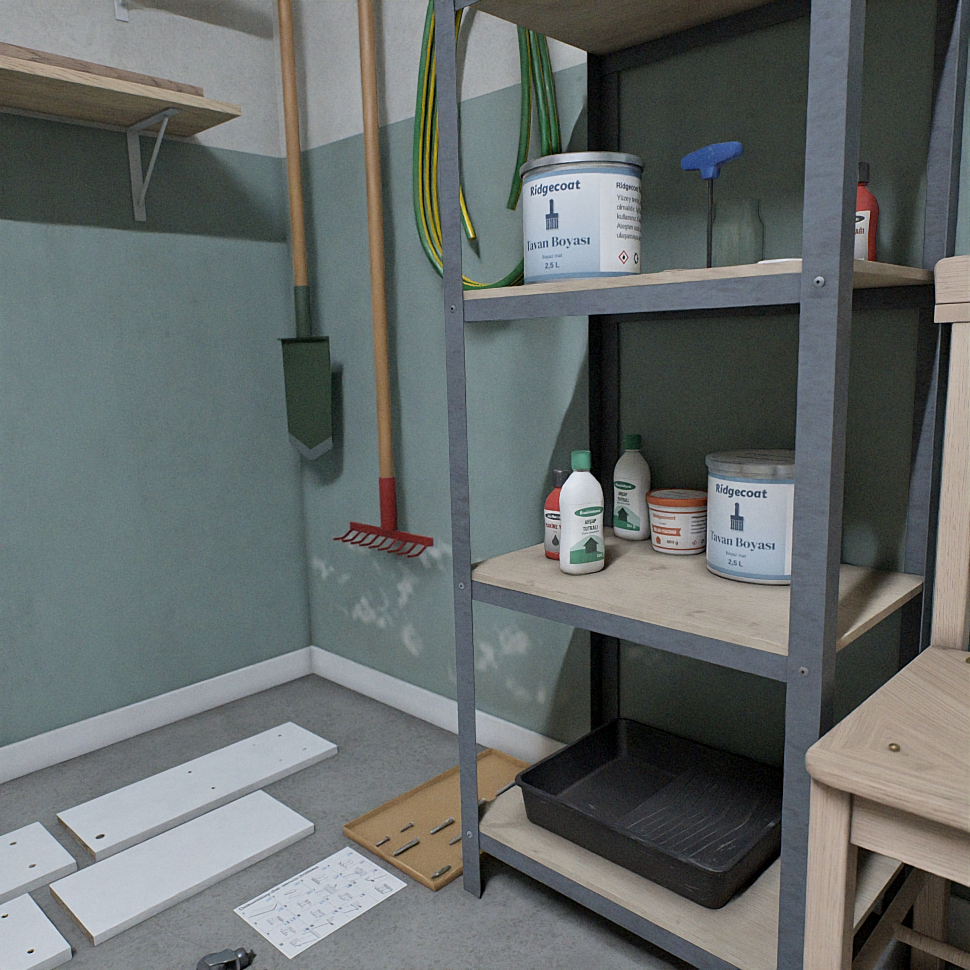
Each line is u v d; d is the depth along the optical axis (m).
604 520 1.417
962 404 0.938
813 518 0.804
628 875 1.088
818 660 0.821
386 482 1.694
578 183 1.007
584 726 1.520
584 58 1.326
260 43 1.858
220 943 1.155
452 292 1.100
